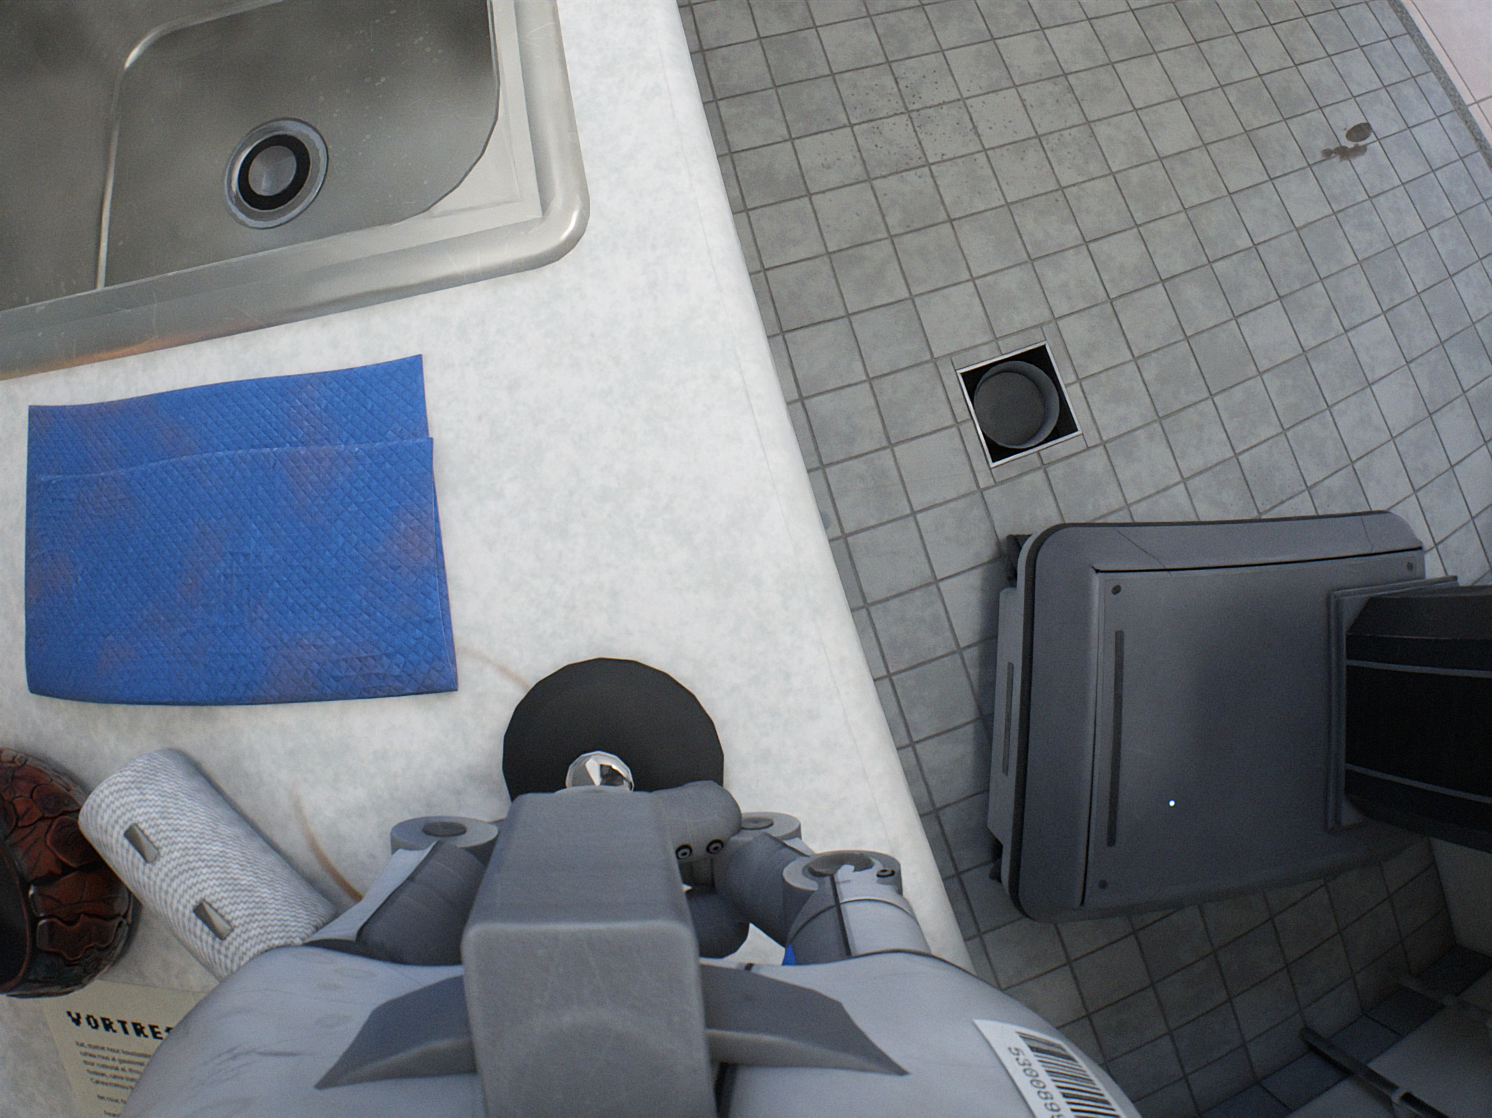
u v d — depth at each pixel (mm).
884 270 1224
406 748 194
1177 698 730
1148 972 733
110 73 533
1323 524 881
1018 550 966
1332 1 1590
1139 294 1237
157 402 232
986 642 972
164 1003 124
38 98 439
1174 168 1354
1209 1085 621
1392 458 1124
